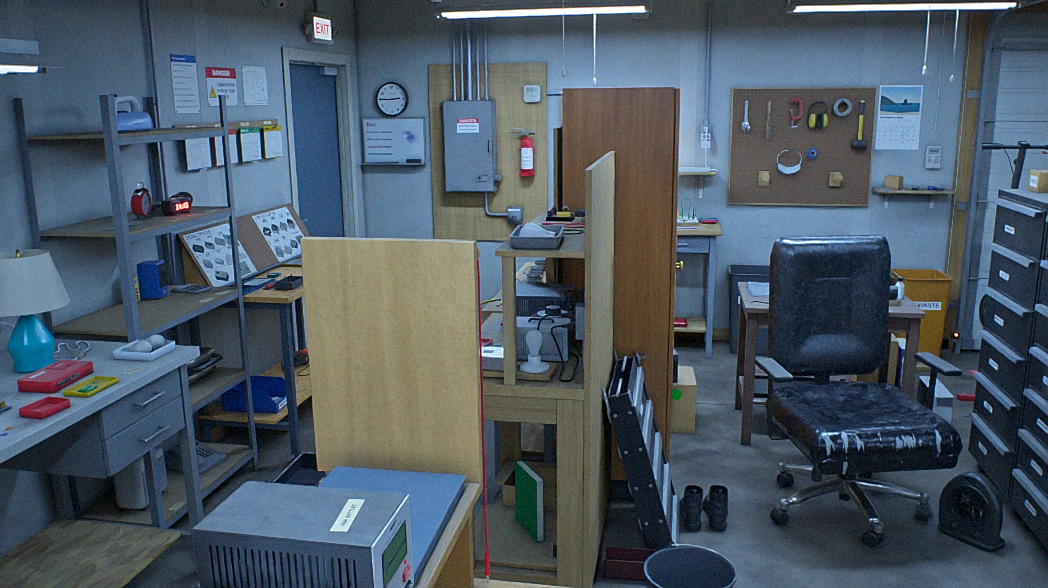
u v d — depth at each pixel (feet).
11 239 9.769
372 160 20.649
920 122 18.108
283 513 2.891
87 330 10.287
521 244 8.431
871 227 18.803
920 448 10.284
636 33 18.829
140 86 12.076
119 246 9.888
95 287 11.267
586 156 11.074
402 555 2.961
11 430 7.264
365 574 2.697
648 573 8.908
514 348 8.605
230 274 13.672
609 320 10.723
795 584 9.912
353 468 4.295
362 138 20.611
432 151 20.288
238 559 2.786
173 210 11.362
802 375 12.145
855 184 18.659
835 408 11.334
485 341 10.231
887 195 18.500
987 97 17.531
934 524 11.227
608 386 10.896
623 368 10.933
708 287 18.310
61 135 9.791
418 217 20.796
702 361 18.455
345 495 3.022
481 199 20.326
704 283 19.814
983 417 12.268
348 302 4.207
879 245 11.845
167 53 12.691
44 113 10.221
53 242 10.454
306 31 17.145
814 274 11.885
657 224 11.098
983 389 12.310
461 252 4.034
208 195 13.972
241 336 12.817
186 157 13.039
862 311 11.993
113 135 9.604
